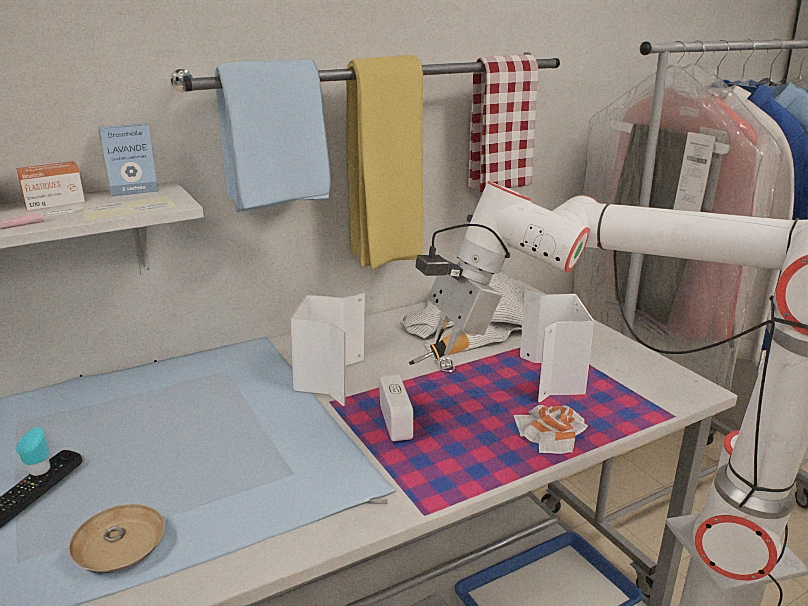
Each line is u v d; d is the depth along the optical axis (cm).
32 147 135.7
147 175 141.7
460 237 196.7
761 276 177.6
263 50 151.2
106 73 137.5
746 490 97.5
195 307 165.0
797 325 84.0
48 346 151.2
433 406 145.9
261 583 101.2
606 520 222.7
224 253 163.7
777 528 97.7
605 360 164.1
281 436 136.0
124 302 156.1
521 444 132.9
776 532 98.1
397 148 159.0
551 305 156.9
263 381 156.0
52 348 151.7
